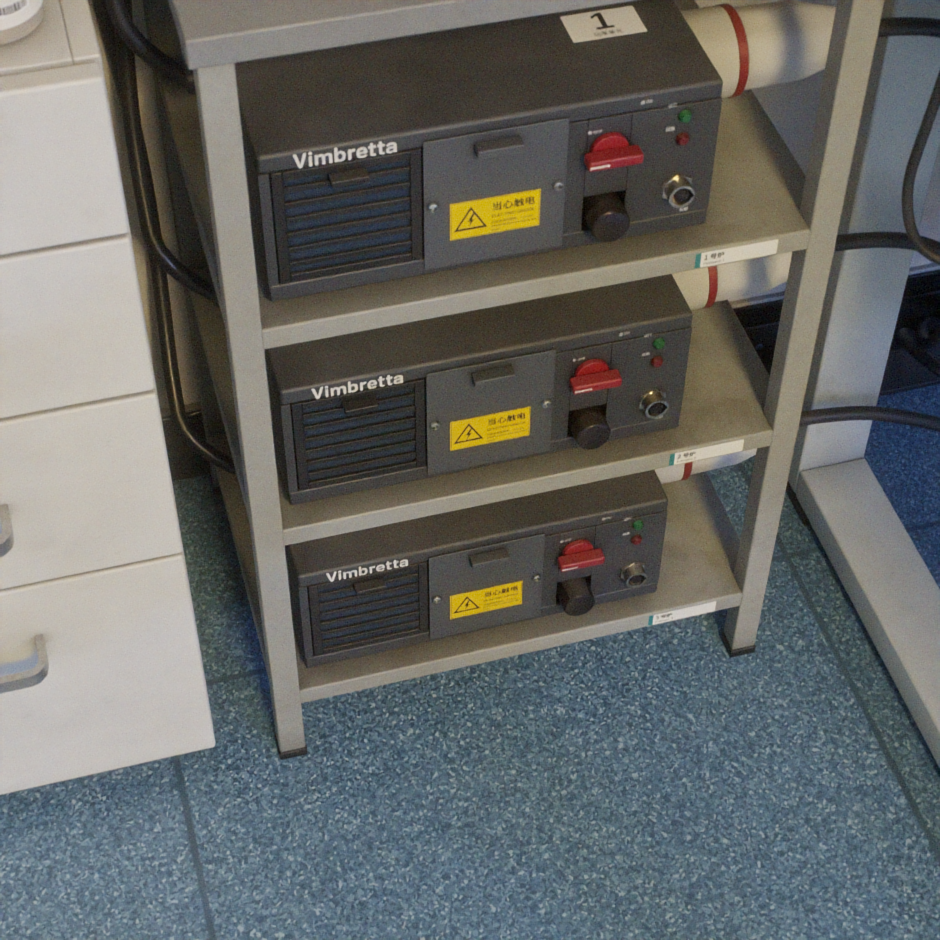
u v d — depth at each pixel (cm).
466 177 115.9
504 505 145.3
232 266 114.6
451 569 144.4
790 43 126.2
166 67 126.0
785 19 126.4
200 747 151.6
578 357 131.0
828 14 127.6
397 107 114.0
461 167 115.2
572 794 153.2
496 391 131.0
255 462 128.0
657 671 161.7
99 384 119.4
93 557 131.3
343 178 112.5
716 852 149.6
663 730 157.5
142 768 154.6
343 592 143.1
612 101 114.9
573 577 149.8
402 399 129.2
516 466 138.6
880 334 160.5
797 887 147.5
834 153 121.7
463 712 158.6
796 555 170.6
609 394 134.8
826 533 167.9
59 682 140.5
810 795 153.3
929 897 147.0
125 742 148.3
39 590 132.3
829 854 149.5
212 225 114.3
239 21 102.8
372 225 117.3
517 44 118.6
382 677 150.7
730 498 175.3
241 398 123.2
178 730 149.1
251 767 154.7
